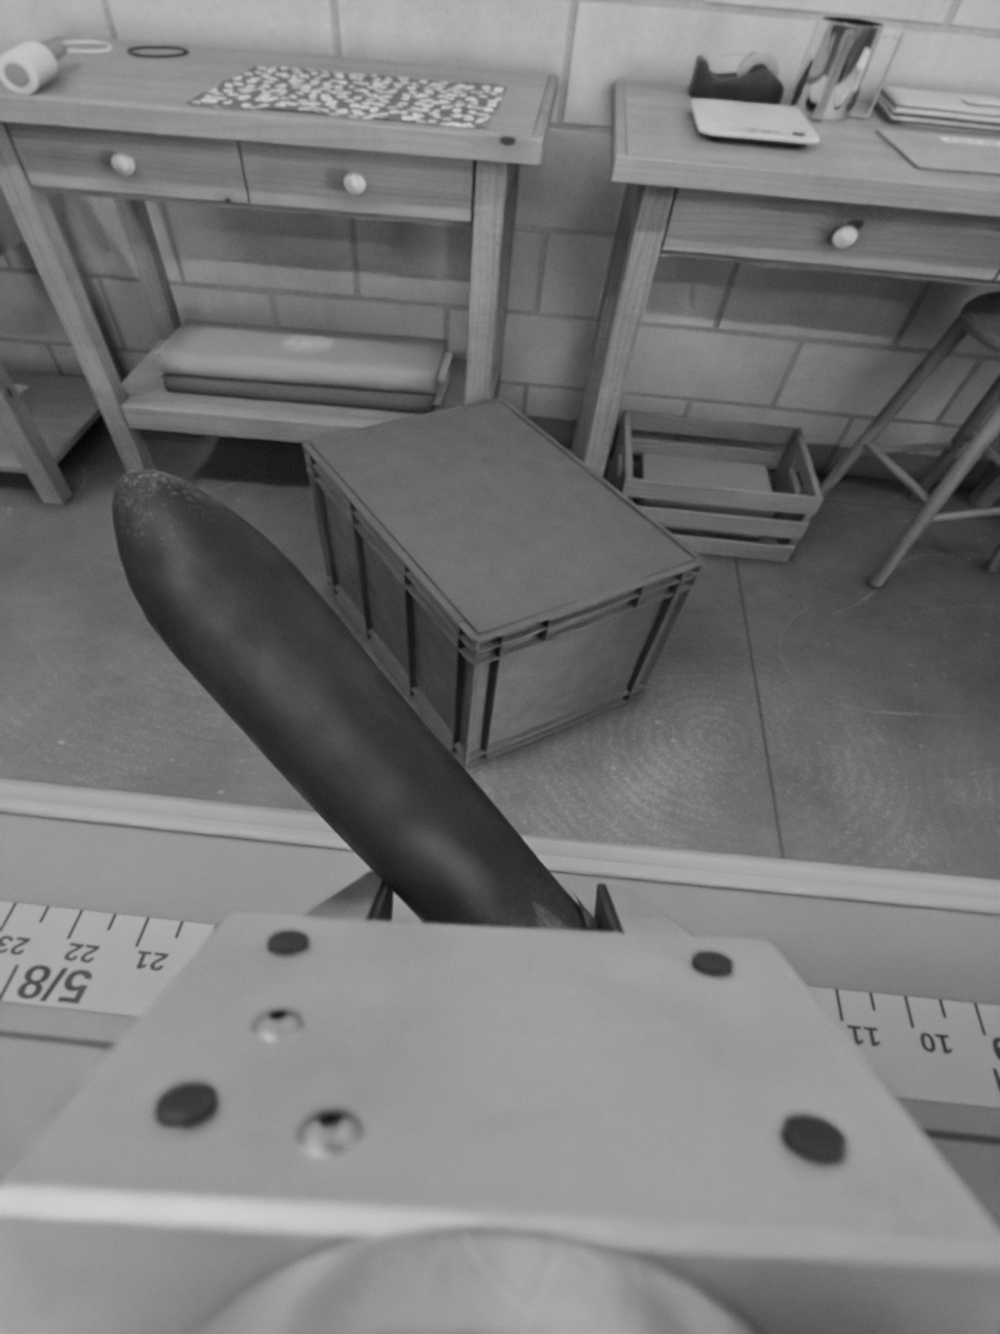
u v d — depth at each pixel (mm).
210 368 1533
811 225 1094
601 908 185
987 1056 263
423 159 1110
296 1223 65
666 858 309
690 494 1621
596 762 1364
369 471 1248
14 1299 66
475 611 1040
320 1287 60
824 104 1168
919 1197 69
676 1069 87
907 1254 64
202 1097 77
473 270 1241
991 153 1099
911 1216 67
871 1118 80
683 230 1117
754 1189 70
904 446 1758
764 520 1664
